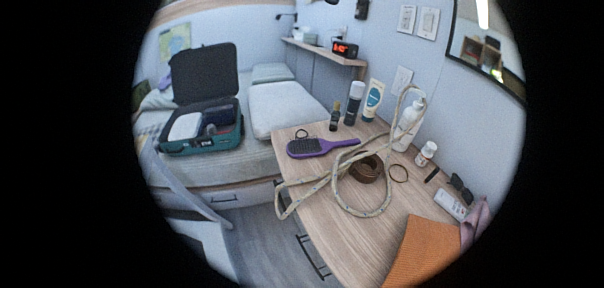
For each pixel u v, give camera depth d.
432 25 0.303
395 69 0.482
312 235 0.182
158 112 0.539
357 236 0.185
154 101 0.510
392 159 0.378
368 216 0.219
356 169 0.299
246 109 0.853
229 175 0.528
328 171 0.302
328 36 0.857
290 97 0.905
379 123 0.541
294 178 0.291
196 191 0.443
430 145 0.328
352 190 0.282
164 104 0.564
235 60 0.752
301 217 0.212
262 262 0.401
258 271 0.326
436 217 0.197
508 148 0.123
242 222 0.618
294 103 0.766
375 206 0.247
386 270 0.109
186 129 0.453
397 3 0.390
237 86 0.807
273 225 0.678
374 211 0.228
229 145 0.518
